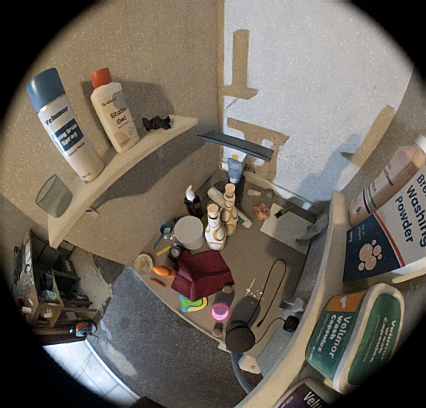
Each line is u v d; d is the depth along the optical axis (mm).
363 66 120
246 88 397
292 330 212
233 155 492
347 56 132
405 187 69
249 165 679
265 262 488
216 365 625
